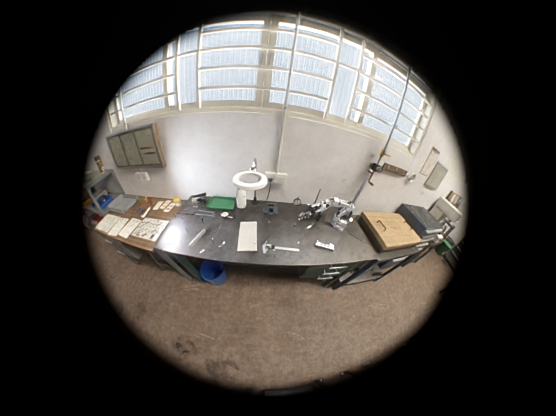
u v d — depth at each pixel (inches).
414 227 37.48
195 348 24.28
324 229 35.44
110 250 39.62
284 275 53.56
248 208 39.06
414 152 29.97
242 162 34.28
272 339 31.99
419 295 39.65
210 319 34.27
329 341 31.10
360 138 29.32
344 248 30.38
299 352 28.34
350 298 45.17
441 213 40.51
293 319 38.50
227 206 38.34
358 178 37.79
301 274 36.92
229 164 34.50
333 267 29.90
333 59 17.56
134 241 24.48
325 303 43.88
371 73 18.83
